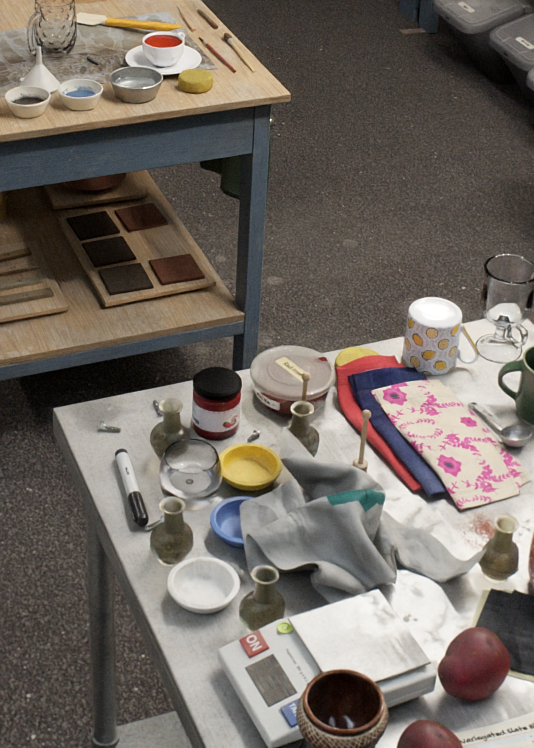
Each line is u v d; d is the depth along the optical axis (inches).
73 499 119.94
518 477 70.93
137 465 71.24
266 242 158.42
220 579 64.04
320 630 58.82
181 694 58.16
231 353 139.57
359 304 147.89
